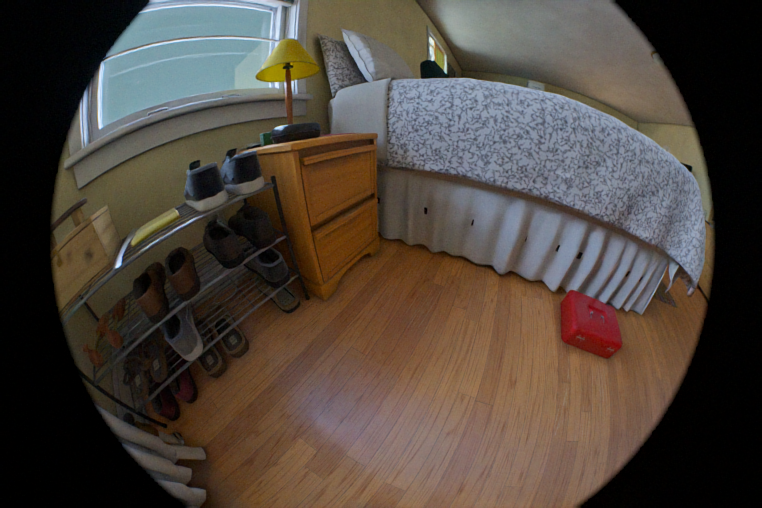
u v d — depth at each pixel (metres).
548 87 2.600
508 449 0.218
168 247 0.448
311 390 0.401
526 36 1.243
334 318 0.622
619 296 0.444
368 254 0.919
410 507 0.133
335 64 0.743
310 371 0.451
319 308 0.656
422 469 0.222
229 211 0.678
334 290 0.722
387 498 0.158
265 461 0.197
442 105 0.568
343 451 0.265
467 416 0.329
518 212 0.639
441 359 0.488
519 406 0.314
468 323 0.590
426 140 0.669
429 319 0.618
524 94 0.421
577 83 1.790
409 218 0.901
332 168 0.553
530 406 0.302
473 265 0.856
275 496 0.118
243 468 0.156
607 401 0.179
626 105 1.155
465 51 2.421
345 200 0.653
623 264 0.407
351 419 0.342
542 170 0.494
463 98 0.523
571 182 0.445
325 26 0.650
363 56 0.696
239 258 0.404
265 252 0.675
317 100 0.881
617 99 1.247
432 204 0.837
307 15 0.525
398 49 1.283
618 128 0.249
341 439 0.293
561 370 0.359
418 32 1.434
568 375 0.333
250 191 0.391
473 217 0.776
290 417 0.323
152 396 0.138
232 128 0.564
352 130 0.785
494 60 2.477
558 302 0.602
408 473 0.216
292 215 0.536
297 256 0.641
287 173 0.460
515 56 1.993
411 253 0.945
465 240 0.843
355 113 0.740
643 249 0.321
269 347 0.498
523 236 0.679
